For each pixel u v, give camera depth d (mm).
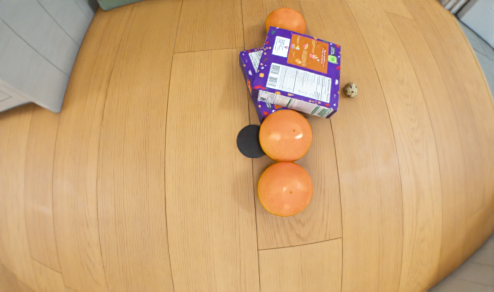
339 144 333
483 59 458
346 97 358
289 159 273
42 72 269
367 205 304
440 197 303
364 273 268
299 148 263
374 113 351
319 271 273
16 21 162
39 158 308
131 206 296
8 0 119
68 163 310
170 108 344
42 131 325
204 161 321
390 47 403
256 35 391
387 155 329
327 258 280
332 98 275
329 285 265
